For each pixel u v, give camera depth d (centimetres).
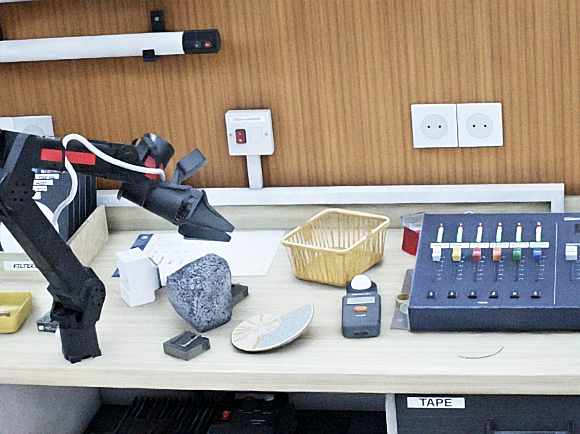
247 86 265.2
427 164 263.8
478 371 210.1
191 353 222.7
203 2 260.6
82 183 266.8
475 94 256.6
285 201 267.4
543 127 256.3
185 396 290.7
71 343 224.4
